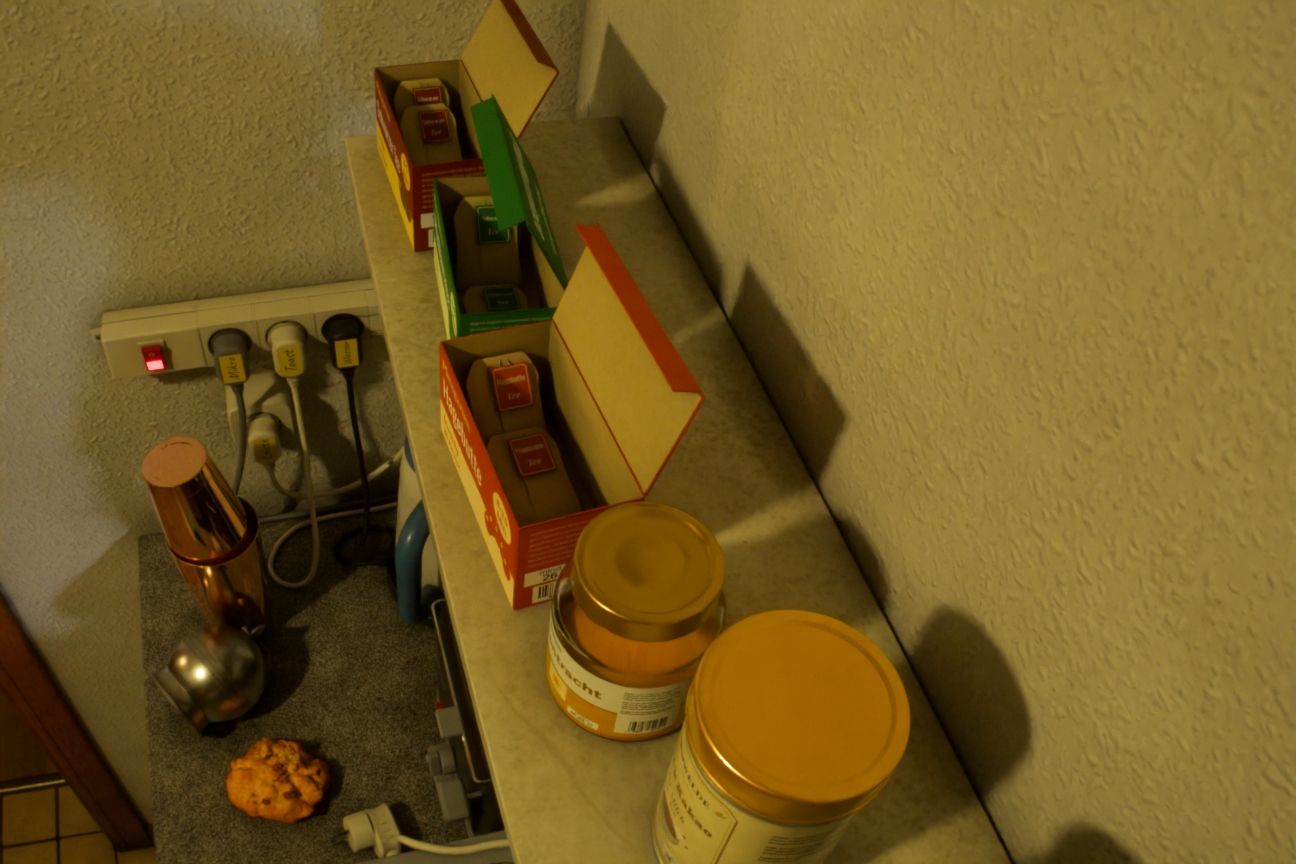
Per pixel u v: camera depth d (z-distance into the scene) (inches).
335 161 37.69
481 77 29.23
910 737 20.66
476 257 27.31
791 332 25.09
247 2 32.27
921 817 19.53
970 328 18.32
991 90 16.65
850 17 20.29
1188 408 13.78
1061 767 17.52
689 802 16.10
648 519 18.58
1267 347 12.35
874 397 21.87
